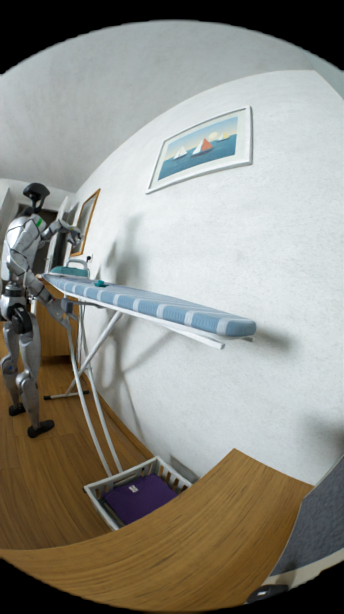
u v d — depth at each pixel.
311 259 0.378
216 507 0.105
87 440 0.820
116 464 0.654
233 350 0.539
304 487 0.111
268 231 0.461
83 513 0.370
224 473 0.152
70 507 0.375
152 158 0.905
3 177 1.516
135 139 1.146
